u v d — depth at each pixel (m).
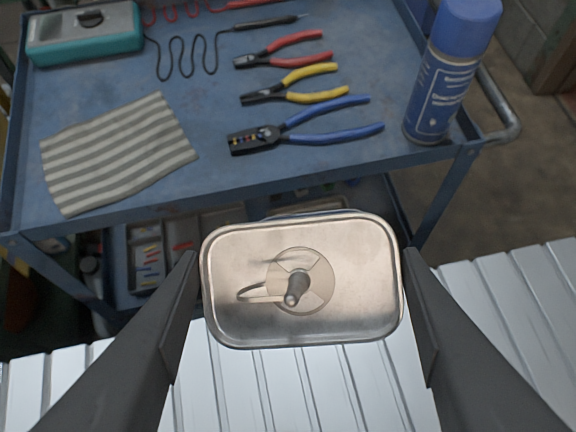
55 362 0.511
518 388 0.105
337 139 0.610
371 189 0.976
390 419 0.468
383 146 0.612
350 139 0.620
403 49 0.706
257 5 0.776
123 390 0.111
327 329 0.161
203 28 0.751
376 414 0.471
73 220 0.539
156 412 0.121
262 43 0.726
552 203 1.506
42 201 0.588
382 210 0.949
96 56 0.715
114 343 0.125
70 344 1.161
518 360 0.504
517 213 1.492
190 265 0.157
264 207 0.964
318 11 0.761
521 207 1.503
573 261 0.548
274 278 0.162
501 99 0.633
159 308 0.137
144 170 0.605
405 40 0.716
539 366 0.489
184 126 0.644
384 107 0.647
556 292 0.529
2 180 0.572
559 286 0.533
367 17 0.748
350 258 0.159
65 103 0.676
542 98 1.741
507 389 0.105
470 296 0.531
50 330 1.182
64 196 0.589
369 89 0.666
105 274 0.883
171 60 0.709
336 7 0.765
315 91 0.668
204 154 0.617
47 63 0.706
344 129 0.629
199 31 0.747
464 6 0.446
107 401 0.108
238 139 0.614
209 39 0.736
